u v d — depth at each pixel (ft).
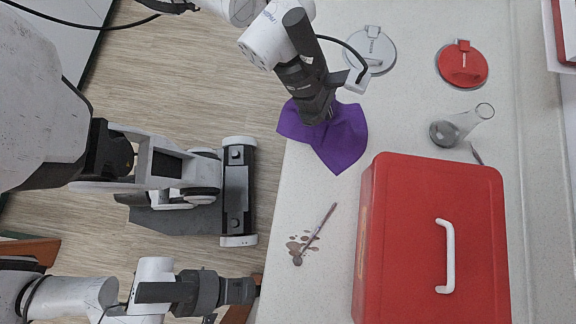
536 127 2.050
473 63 2.321
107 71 5.583
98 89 5.474
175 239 4.746
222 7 1.319
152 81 5.538
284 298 1.858
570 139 1.810
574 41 1.467
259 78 5.591
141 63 5.643
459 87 2.291
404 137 2.176
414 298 1.485
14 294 1.467
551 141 1.910
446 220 1.596
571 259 1.654
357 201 2.037
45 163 1.300
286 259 1.924
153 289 1.442
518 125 2.211
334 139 2.088
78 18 4.911
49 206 4.862
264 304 1.847
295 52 1.297
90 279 1.578
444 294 1.492
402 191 1.637
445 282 1.508
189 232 4.247
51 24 4.430
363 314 1.472
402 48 2.392
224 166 4.474
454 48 2.365
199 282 1.685
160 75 5.577
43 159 1.214
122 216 4.835
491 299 1.489
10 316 1.444
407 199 1.625
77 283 1.546
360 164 2.112
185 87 5.514
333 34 2.420
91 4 5.140
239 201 4.312
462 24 2.468
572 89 1.852
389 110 2.235
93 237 4.736
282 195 2.041
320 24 2.446
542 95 2.043
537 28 2.191
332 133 2.099
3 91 1.034
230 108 5.407
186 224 4.277
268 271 1.902
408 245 1.557
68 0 4.660
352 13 2.482
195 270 1.766
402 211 1.606
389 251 1.547
